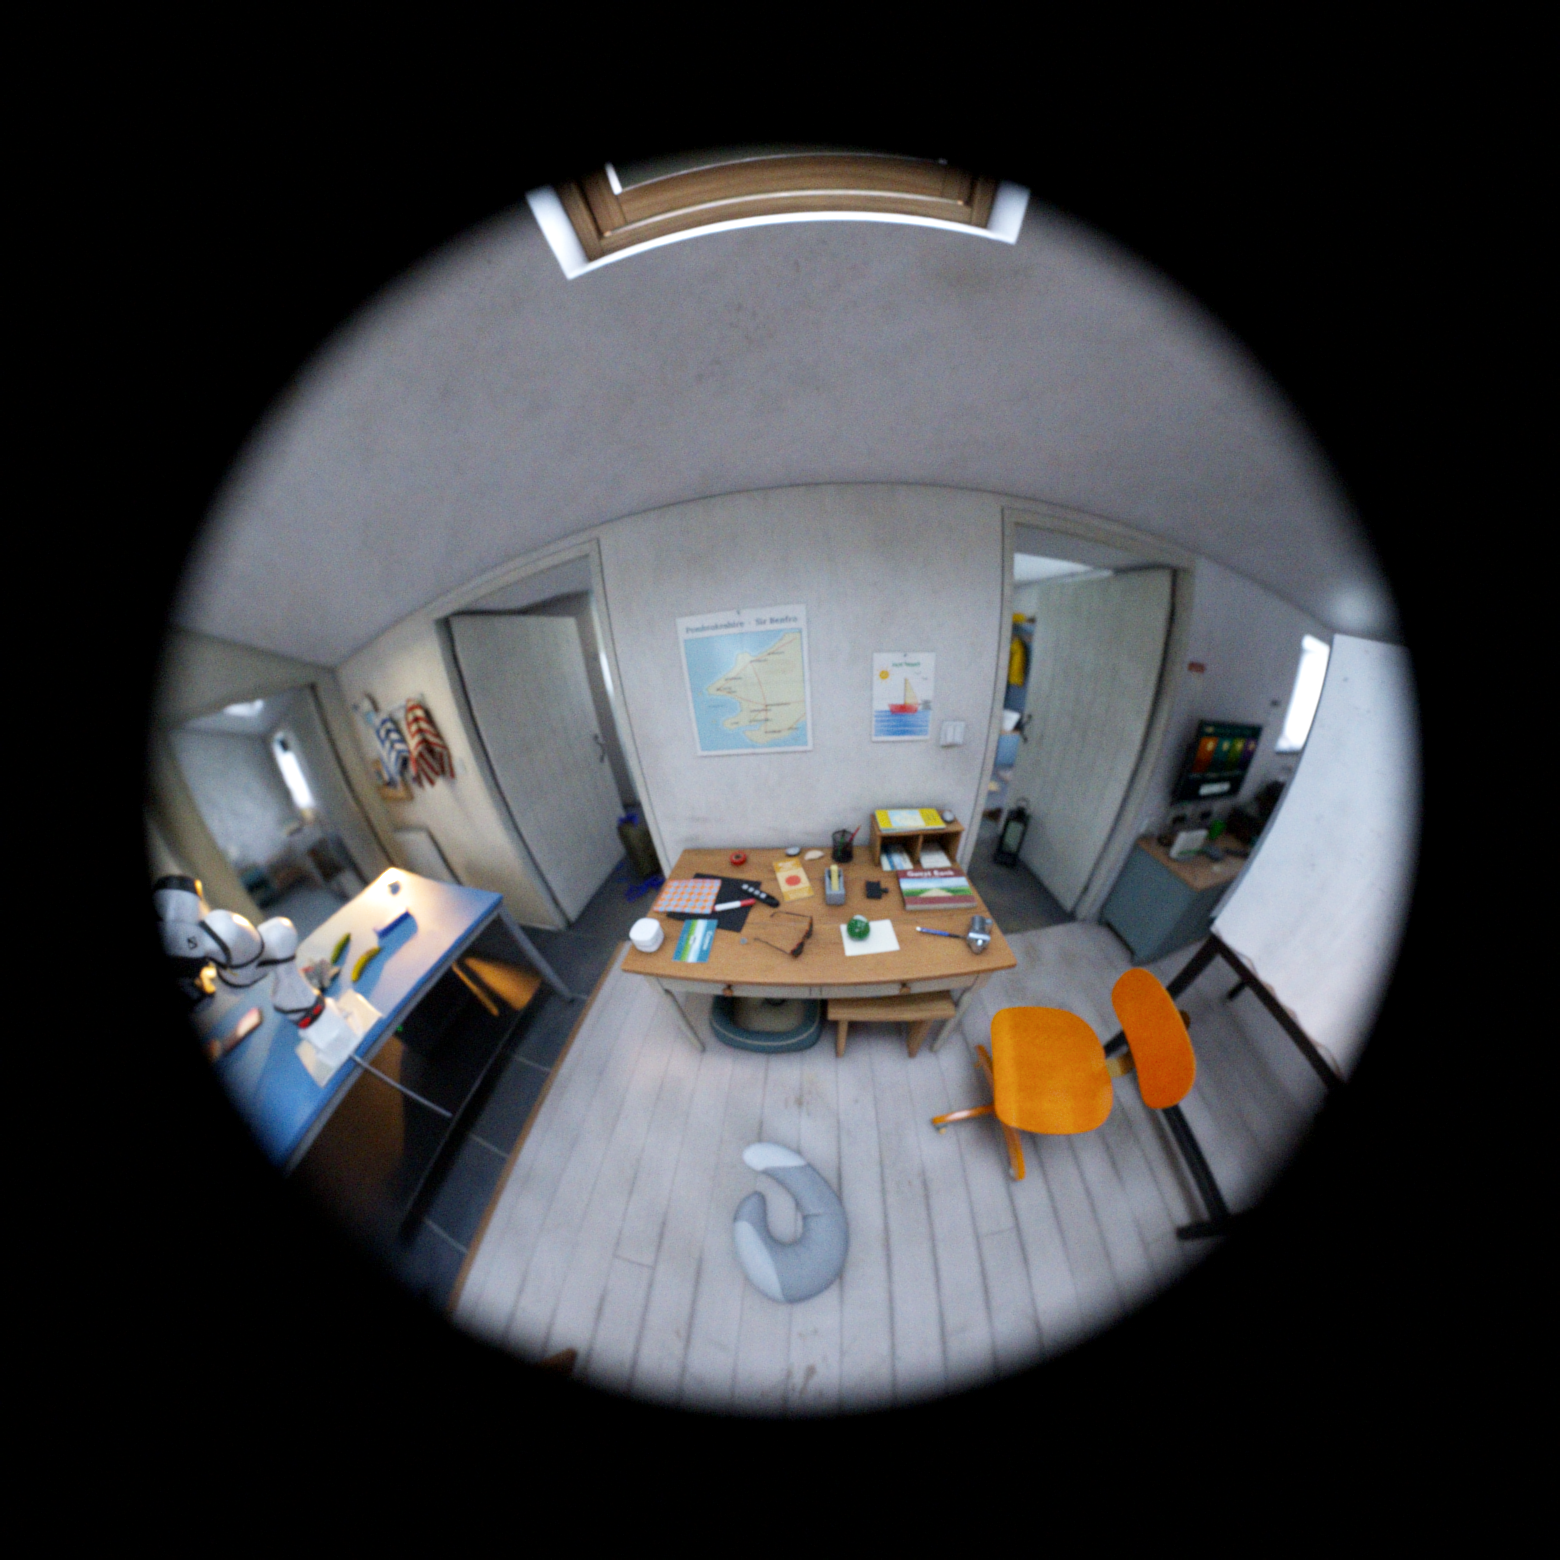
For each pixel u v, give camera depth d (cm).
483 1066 72.9
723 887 103.4
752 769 111.2
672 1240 44.4
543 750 162.4
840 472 67.4
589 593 241.3
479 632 113.0
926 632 87.4
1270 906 29.4
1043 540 86.9
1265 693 70.5
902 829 100.9
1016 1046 59.5
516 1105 75.6
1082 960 118.3
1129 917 111.9
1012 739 342.3
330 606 59.9
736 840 125.1
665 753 110.7
